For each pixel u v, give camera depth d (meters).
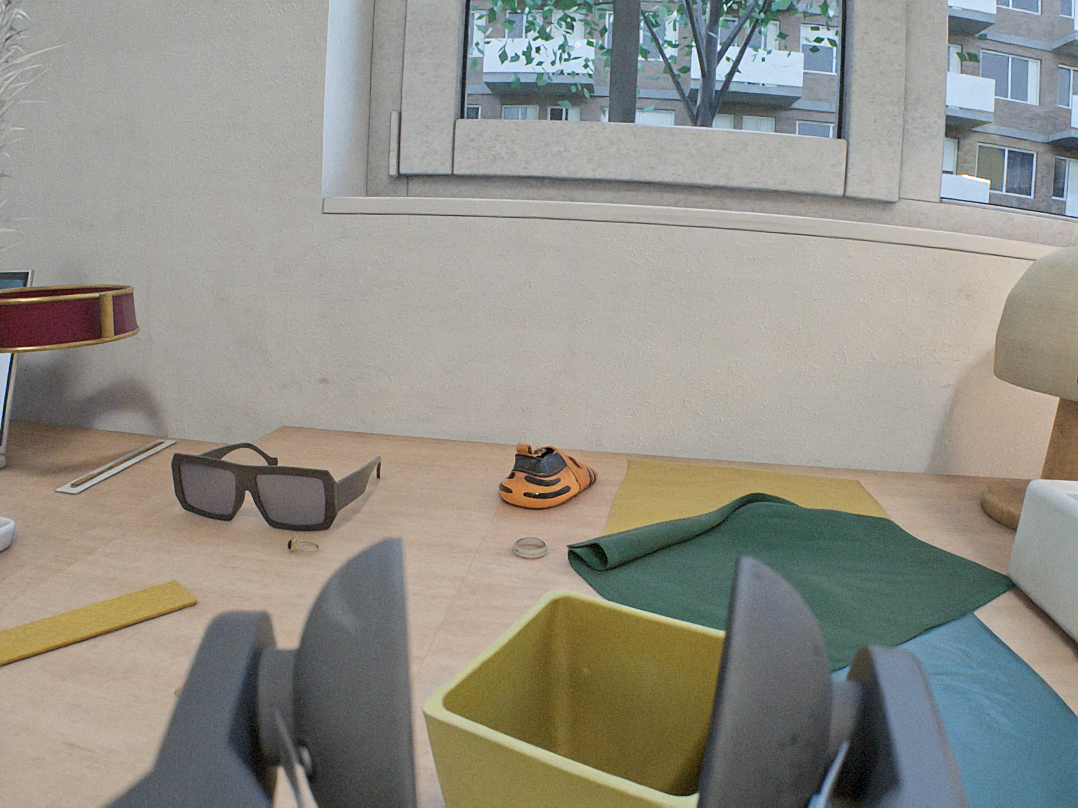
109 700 0.297
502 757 0.180
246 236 0.779
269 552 0.478
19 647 0.319
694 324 0.741
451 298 0.766
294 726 0.070
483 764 0.185
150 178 0.778
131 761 0.259
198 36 0.733
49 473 0.675
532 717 0.252
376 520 0.549
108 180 0.785
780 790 0.060
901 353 0.719
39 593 0.383
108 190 0.787
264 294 0.791
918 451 0.739
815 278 0.714
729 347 0.741
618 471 0.703
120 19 0.738
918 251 0.693
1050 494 0.414
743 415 0.755
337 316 0.786
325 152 0.755
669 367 0.754
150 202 0.784
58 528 0.545
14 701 0.281
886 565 0.492
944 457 0.737
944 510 0.615
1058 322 0.509
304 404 0.815
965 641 0.384
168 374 0.830
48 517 0.565
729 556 0.508
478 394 0.786
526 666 0.244
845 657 0.371
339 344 0.793
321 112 0.737
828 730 0.067
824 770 0.068
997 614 0.416
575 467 0.630
